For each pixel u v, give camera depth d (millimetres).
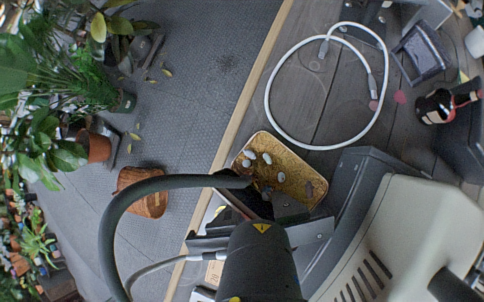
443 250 59
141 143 1453
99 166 1593
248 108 321
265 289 80
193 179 72
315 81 296
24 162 547
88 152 1210
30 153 610
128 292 71
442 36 208
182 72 1383
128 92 1386
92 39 848
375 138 271
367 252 136
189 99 1359
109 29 910
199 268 336
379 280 95
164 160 1395
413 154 250
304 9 299
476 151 112
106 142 1376
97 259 1648
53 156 841
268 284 84
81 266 1797
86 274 1773
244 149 290
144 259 1445
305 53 300
